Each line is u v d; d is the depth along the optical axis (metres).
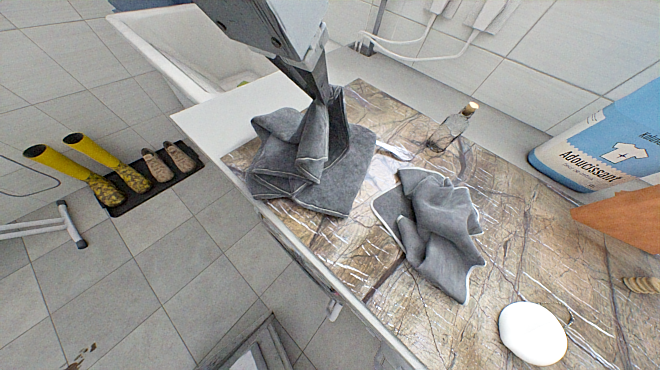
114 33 0.840
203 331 0.823
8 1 0.629
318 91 0.169
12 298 0.808
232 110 0.355
